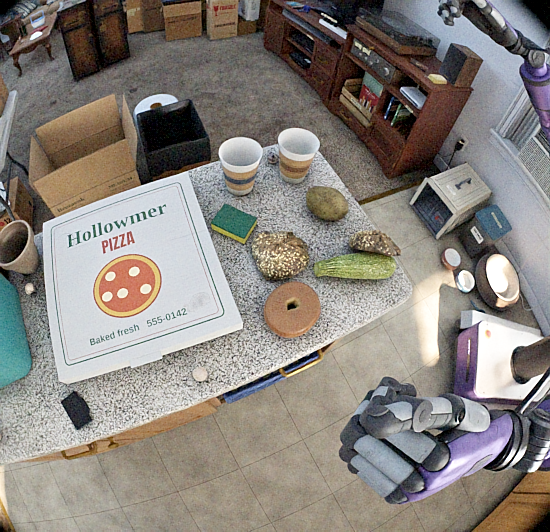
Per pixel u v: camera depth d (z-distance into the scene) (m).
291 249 0.658
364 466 0.307
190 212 0.675
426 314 1.660
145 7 2.609
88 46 2.134
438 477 0.246
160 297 0.592
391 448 0.284
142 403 0.546
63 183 1.222
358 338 1.579
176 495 1.187
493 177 1.734
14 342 0.495
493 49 1.243
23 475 1.080
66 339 0.537
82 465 1.181
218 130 2.124
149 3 2.586
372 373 1.507
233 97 2.306
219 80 2.410
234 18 2.625
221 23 2.624
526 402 0.321
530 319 1.697
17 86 2.453
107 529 1.048
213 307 0.592
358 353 1.546
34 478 1.089
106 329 0.555
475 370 1.265
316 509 1.205
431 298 1.704
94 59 2.292
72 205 1.361
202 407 0.896
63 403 0.516
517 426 0.302
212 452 1.297
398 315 1.646
